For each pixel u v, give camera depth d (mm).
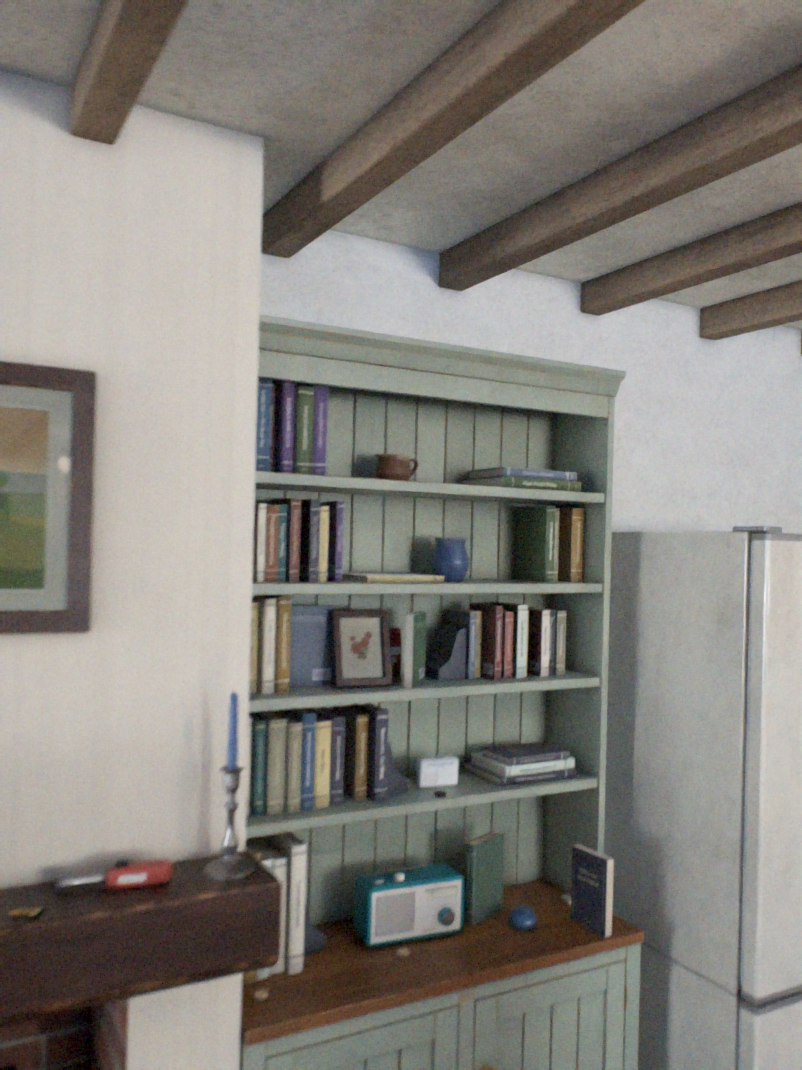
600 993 2260
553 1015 2187
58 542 1602
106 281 1648
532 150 1826
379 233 2341
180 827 1726
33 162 1585
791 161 1847
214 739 1757
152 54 1336
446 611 2473
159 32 1277
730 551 2264
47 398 1590
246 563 1785
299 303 2286
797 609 2218
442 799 2200
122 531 1667
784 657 2196
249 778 2040
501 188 2025
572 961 2206
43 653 1601
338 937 2218
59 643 1614
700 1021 2312
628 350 2834
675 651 2418
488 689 2263
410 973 2042
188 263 1722
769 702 2171
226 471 1763
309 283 2299
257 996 1907
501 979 2101
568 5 1183
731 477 3070
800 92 1473
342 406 2311
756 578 2192
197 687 1739
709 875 2298
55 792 1614
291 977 2009
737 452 3083
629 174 1825
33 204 1586
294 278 2278
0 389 1553
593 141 1779
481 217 2208
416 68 1522
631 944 2283
